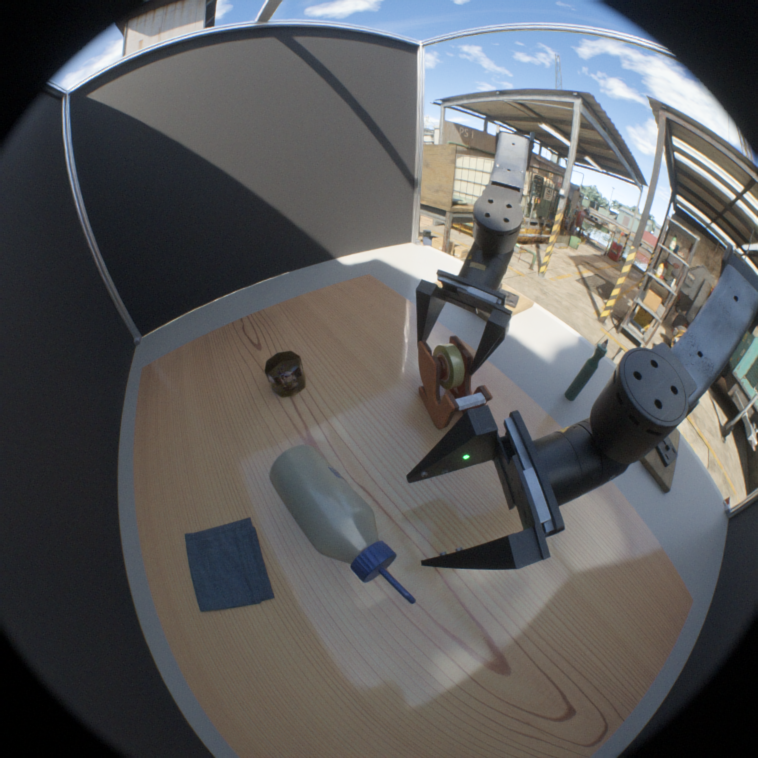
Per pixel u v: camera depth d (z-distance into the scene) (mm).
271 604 218
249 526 281
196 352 513
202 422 387
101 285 384
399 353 492
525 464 164
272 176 527
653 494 260
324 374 458
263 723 97
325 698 139
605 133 1360
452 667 165
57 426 179
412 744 87
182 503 291
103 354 369
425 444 365
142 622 154
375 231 834
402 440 370
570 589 203
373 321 563
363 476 334
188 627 173
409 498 313
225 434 373
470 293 303
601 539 238
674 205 2152
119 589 162
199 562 235
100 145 158
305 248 745
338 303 617
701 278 1613
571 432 167
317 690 146
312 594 231
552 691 105
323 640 193
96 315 355
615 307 2667
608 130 1348
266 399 421
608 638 131
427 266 781
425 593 232
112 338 423
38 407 142
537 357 492
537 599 206
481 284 304
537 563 238
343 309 598
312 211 668
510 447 211
